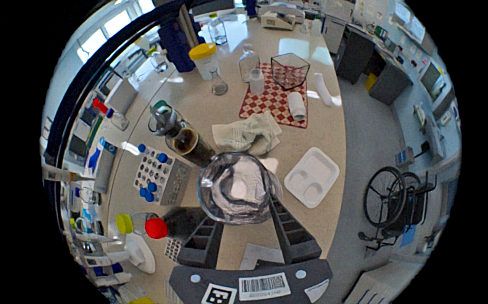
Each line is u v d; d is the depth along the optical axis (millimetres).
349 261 727
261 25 797
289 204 300
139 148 261
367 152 1187
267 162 348
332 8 1039
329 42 1715
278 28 721
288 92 436
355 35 888
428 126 401
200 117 428
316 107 407
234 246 267
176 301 147
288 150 356
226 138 385
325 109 401
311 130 374
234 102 440
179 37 365
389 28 680
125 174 368
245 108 420
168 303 141
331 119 384
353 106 1458
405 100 976
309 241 71
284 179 327
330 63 517
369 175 1080
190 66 534
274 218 124
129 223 181
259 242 268
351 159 1185
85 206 291
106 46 89
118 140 445
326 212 279
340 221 953
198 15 2023
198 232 95
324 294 577
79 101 97
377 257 614
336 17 1177
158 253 250
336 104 408
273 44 610
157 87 553
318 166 330
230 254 258
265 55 556
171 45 399
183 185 324
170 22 297
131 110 517
